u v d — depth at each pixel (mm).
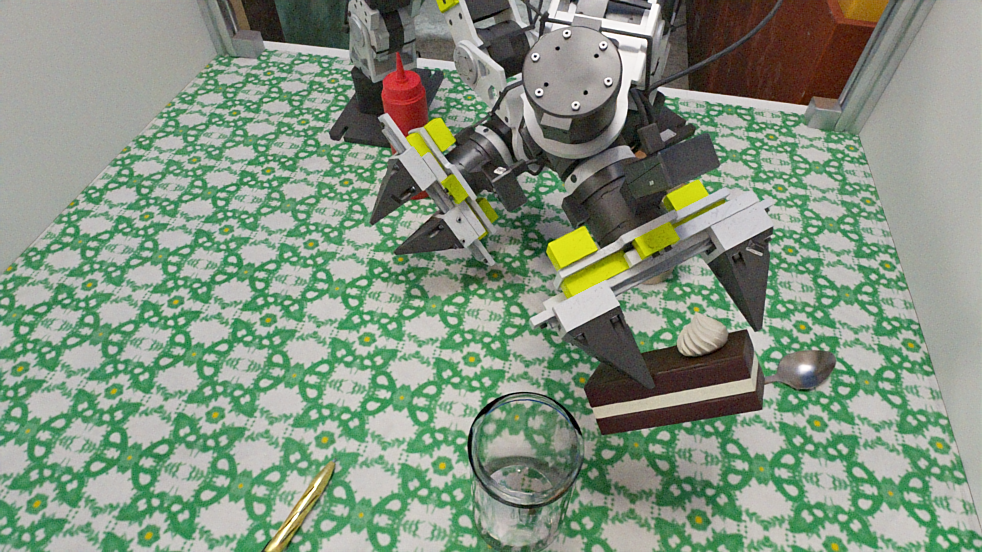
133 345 635
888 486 535
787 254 726
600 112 347
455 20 587
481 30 582
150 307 669
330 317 661
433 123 586
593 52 347
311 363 622
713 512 521
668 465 550
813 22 1067
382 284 693
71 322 655
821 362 608
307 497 516
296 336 644
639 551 500
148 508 521
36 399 591
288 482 538
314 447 560
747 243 406
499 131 623
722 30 1897
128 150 859
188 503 524
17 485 532
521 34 593
